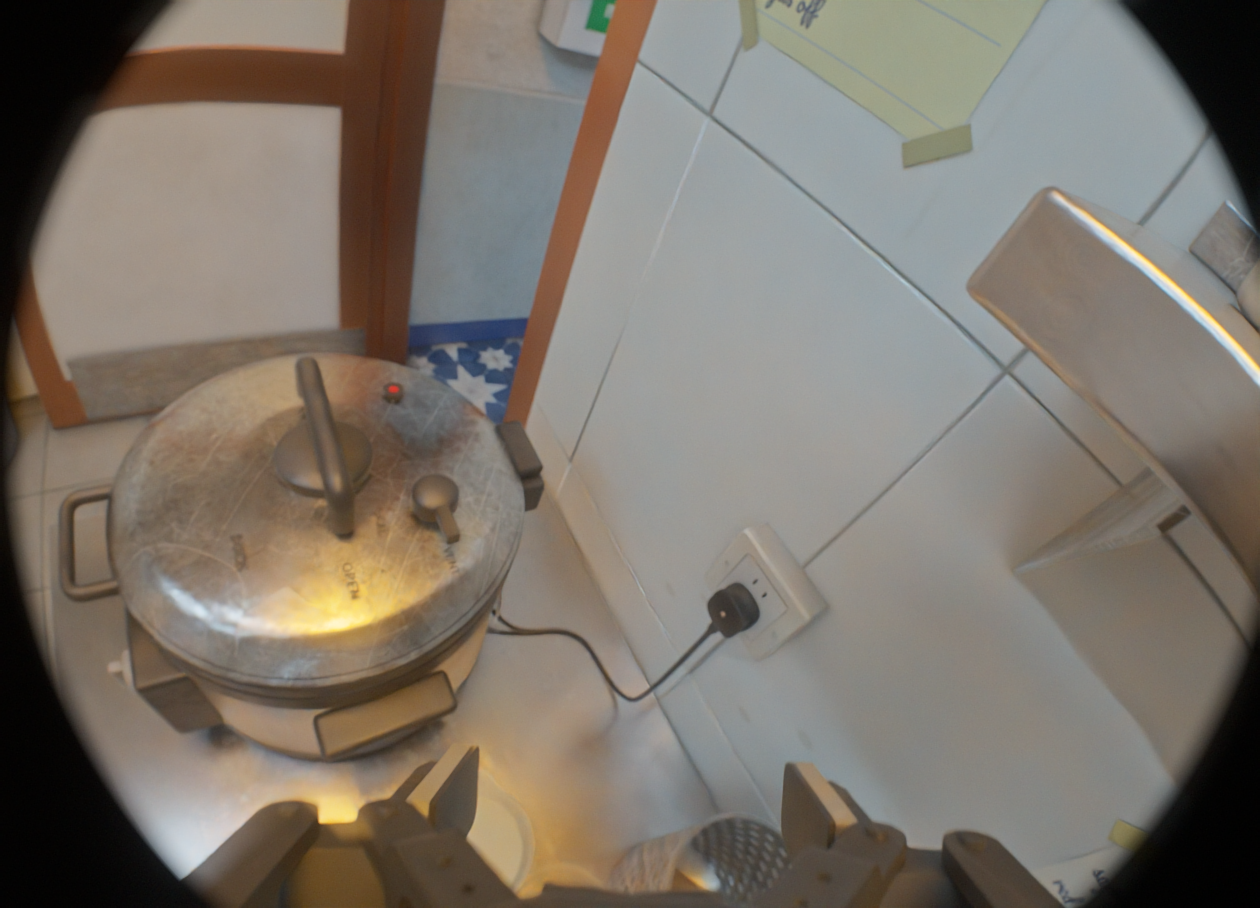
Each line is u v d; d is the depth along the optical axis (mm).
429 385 492
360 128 1248
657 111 485
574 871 507
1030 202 92
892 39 305
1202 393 75
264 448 384
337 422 406
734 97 413
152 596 308
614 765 590
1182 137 204
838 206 362
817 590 432
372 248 1549
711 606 461
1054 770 300
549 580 713
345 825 103
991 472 312
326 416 361
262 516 352
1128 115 222
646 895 87
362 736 363
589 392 668
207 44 953
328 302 1566
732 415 477
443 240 1790
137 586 311
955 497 332
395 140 1344
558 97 1611
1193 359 75
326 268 1484
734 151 424
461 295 1994
